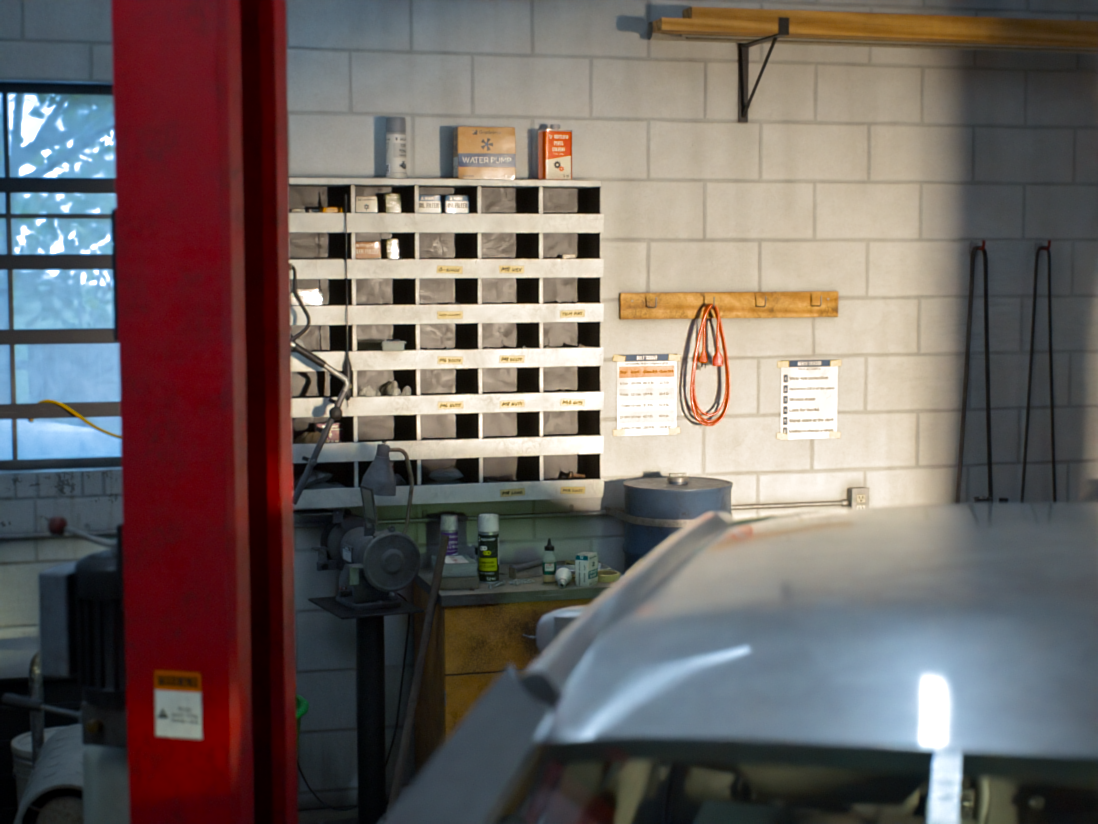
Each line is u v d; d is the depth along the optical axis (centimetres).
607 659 201.3
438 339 595.2
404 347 592.5
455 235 593.9
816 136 624.7
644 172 609.5
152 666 315.8
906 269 637.7
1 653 567.3
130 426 313.0
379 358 570.6
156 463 312.4
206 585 311.9
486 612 554.6
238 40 308.1
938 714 173.7
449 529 586.7
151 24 305.8
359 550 554.0
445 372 596.8
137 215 309.4
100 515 571.8
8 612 566.8
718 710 181.7
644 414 616.5
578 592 560.3
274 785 335.5
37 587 568.5
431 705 574.2
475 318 577.8
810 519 281.7
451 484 580.8
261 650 340.4
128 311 311.3
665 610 215.1
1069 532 249.1
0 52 552.6
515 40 594.2
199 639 313.1
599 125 604.1
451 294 595.1
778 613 205.4
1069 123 649.8
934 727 171.2
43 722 522.7
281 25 325.9
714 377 622.2
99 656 336.4
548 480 600.1
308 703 556.9
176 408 310.6
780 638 197.0
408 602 567.8
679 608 214.6
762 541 257.3
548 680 195.3
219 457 309.3
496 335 600.3
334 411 554.3
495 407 581.9
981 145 641.5
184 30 304.4
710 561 245.1
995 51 639.8
